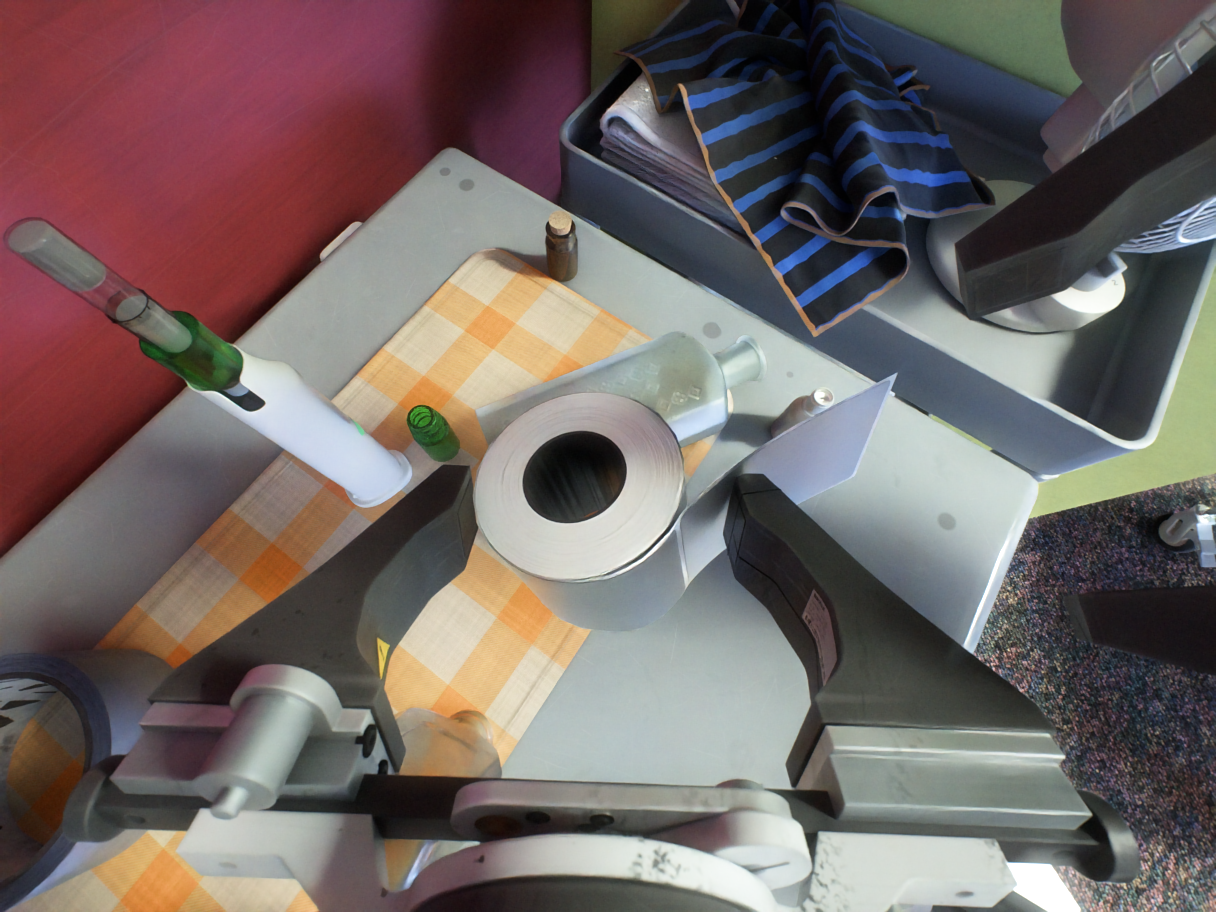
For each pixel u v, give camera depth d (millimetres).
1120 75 316
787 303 419
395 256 386
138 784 87
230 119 387
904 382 413
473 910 61
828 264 379
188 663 100
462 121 585
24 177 312
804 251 382
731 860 69
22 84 291
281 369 203
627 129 419
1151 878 1016
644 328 369
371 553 126
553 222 336
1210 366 576
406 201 403
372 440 279
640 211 434
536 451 167
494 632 297
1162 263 451
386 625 127
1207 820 1051
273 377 197
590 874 61
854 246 375
